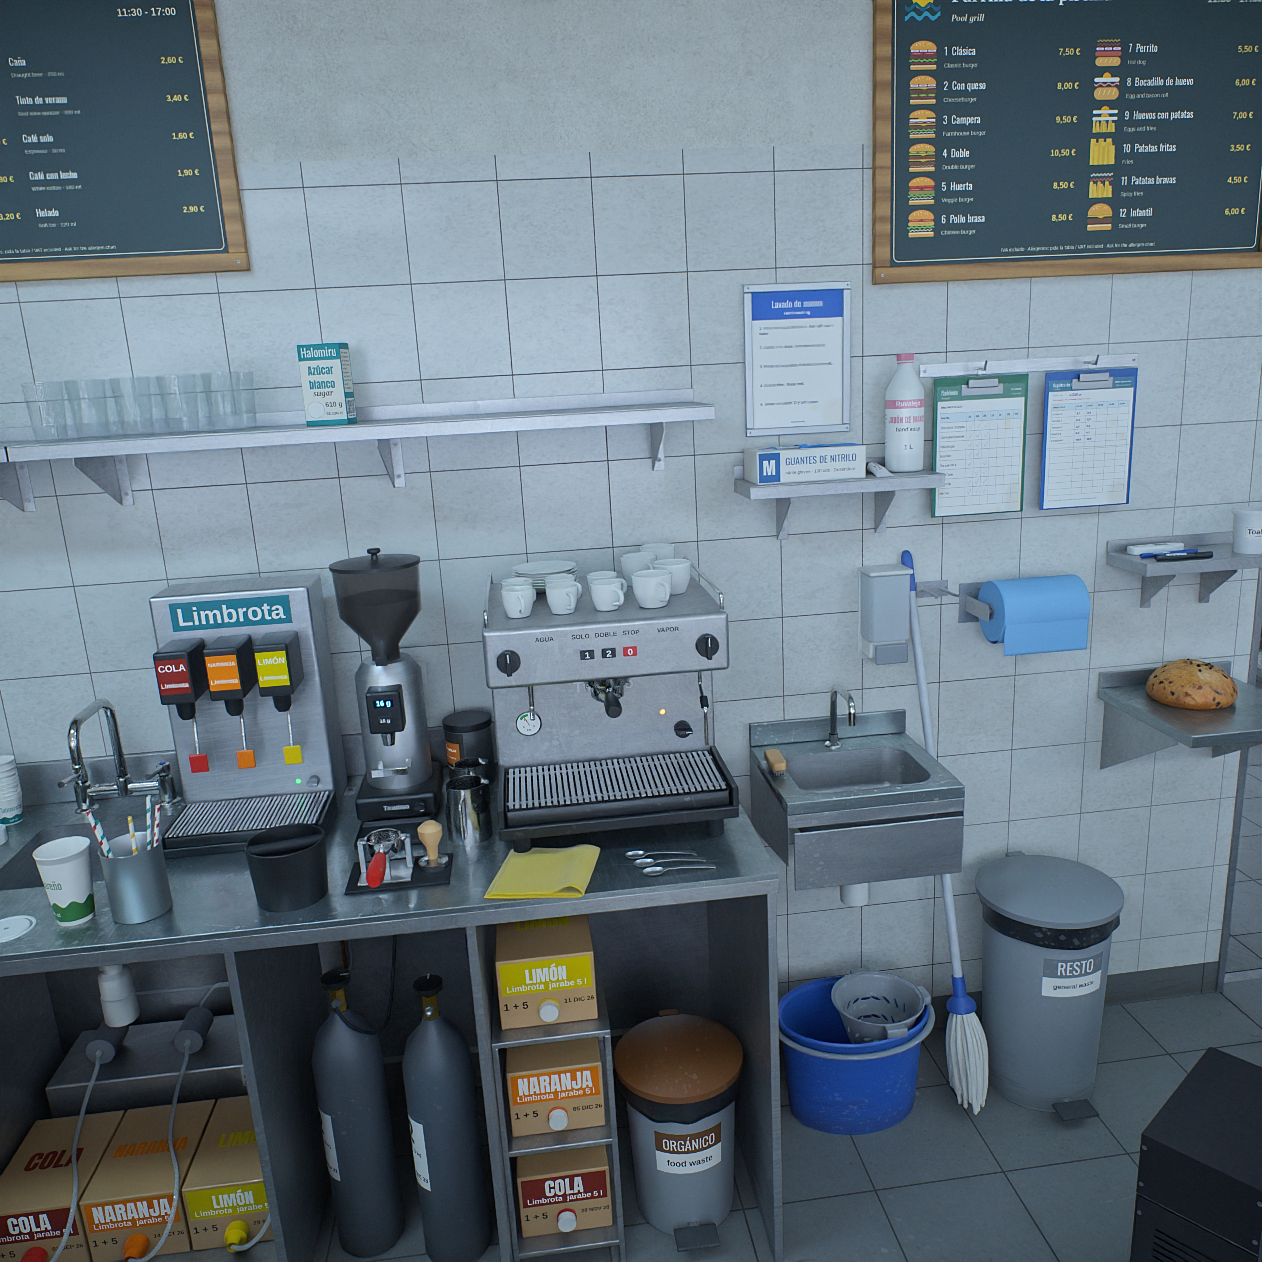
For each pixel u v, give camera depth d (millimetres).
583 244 2205
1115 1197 2210
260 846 1818
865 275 2293
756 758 2461
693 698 2139
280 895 1791
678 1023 2247
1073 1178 2267
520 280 2207
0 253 2061
